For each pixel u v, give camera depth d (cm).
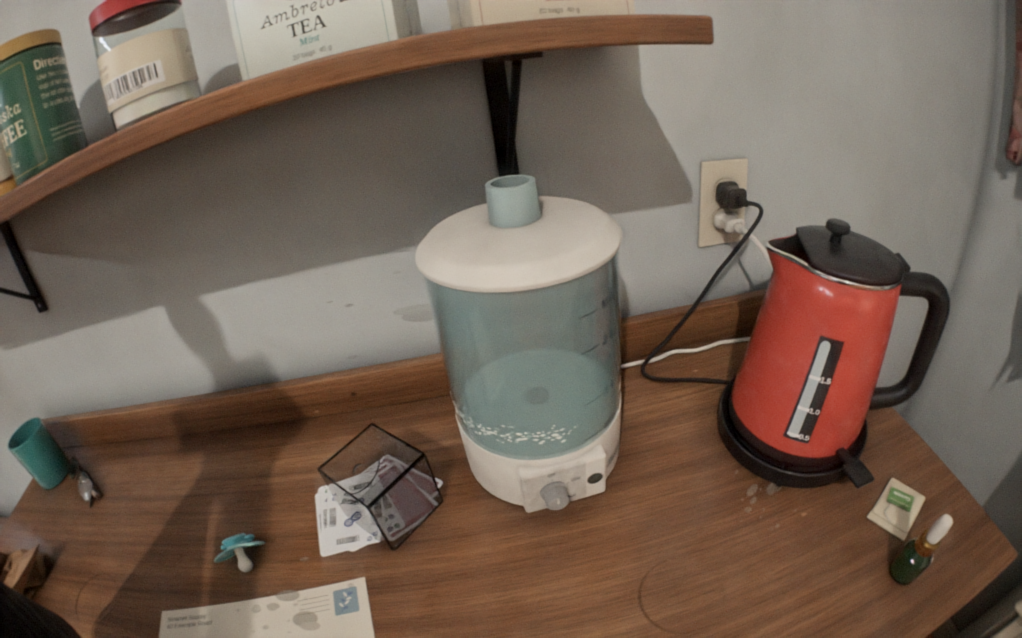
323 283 52.9
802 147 51.6
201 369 56.3
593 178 51.0
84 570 36.1
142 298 49.6
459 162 48.1
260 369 57.7
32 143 24.9
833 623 26.3
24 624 16.0
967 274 66.6
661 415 51.2
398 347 58.9
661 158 50.6
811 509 36.3
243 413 56.7
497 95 44.4
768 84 46.9
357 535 42.1
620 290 59.1
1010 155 47.0
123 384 55.5
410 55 23.2
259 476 50.0
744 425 42.5
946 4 40.2
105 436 55.7
